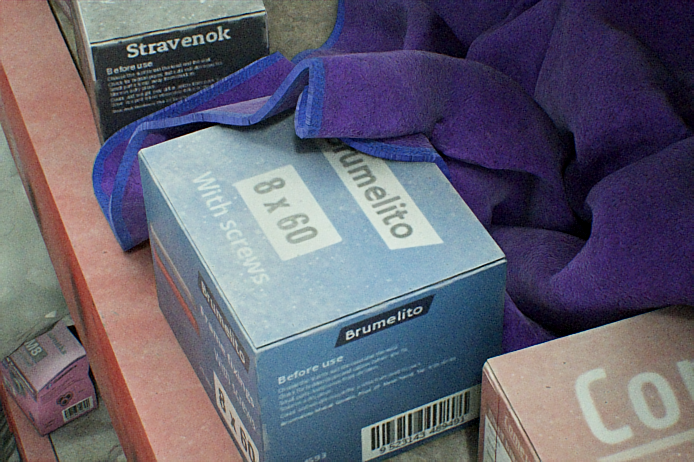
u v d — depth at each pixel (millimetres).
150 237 530
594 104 514
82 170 601
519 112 518
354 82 482
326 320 456
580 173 520
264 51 582
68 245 579
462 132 514
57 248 622
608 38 526
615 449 431
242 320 457
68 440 1552
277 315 458
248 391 472
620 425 436
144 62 572
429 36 599
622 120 509
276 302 461
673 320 461
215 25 569
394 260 471
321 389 472
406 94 492
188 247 483
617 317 475
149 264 568
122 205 537
